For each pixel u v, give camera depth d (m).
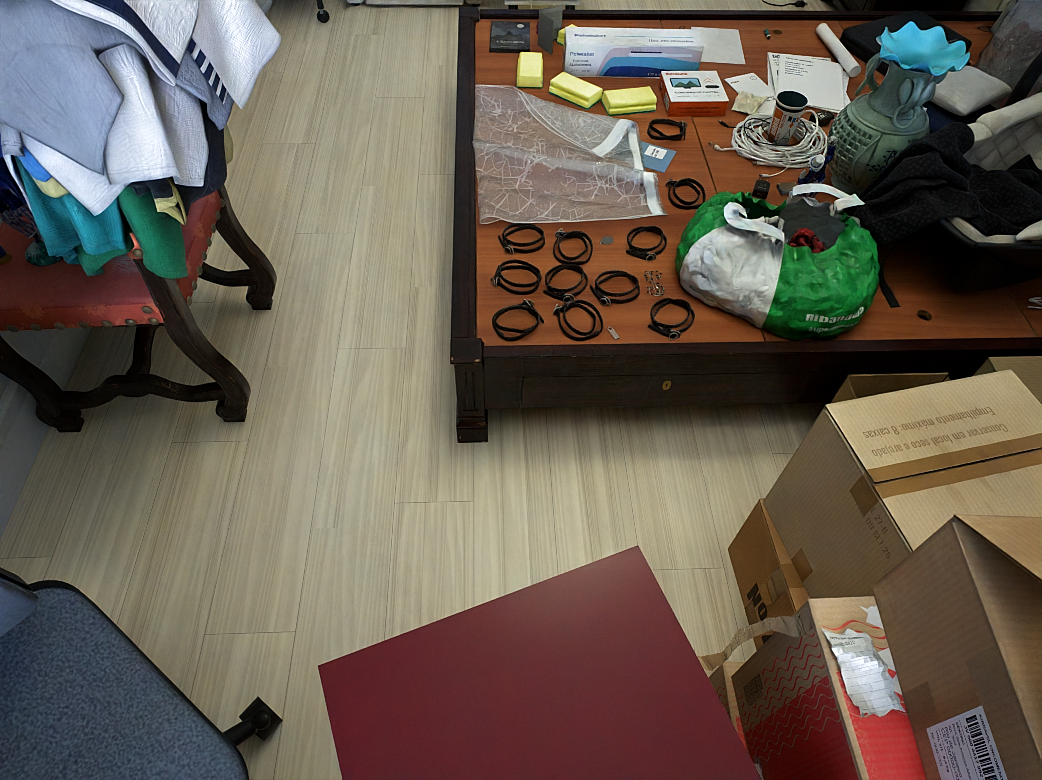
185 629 1.508
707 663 1.122
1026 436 1.131
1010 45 2.182
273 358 1.958
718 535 1.666
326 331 2.021
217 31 1.236
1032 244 1.519
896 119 1.732
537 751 0.728
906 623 0.780
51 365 1.820
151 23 1.058
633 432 1.836
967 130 1.679
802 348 1.583
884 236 1.637
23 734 0.961
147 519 1.659
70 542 1.621
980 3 2.845
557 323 1.637
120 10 0.993
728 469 1.775
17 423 1.685
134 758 0.959
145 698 1.005
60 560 1.594
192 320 1.549
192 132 1.214
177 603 1.541
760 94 2.236
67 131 1.018
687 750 0.732
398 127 2.631
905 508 1.053
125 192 1.173
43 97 0.984
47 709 0.982
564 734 0.738
